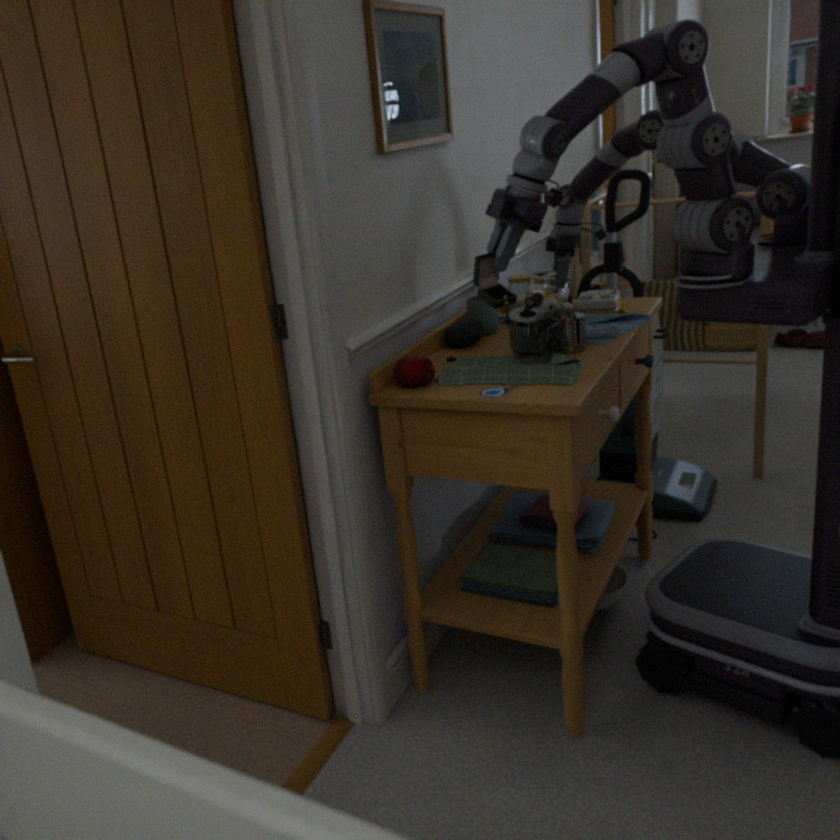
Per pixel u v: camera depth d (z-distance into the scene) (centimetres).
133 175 173.3
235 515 190.0
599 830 155.6
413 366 175.1
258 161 160.3
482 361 188.6
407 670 203.8
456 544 231.3
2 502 229.4
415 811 166.7
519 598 190.8
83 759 67.9
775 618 169.2
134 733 67.0
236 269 166.8
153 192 171.9
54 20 171.2
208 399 182.7
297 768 183.2
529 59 263.7
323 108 160.8
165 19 156.7
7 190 195.5
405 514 186.1
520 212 137.1
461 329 200.4
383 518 191.8
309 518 183.2
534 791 166.9
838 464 151.1
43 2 171.2
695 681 180.6
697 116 138.5
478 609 190.5
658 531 257.7
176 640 216.8
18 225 197.4
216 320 174.1
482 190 234.6
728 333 413.0
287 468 176.8
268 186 160.9
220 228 165.7
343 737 190.5
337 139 165.8
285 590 189.1
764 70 570.3
